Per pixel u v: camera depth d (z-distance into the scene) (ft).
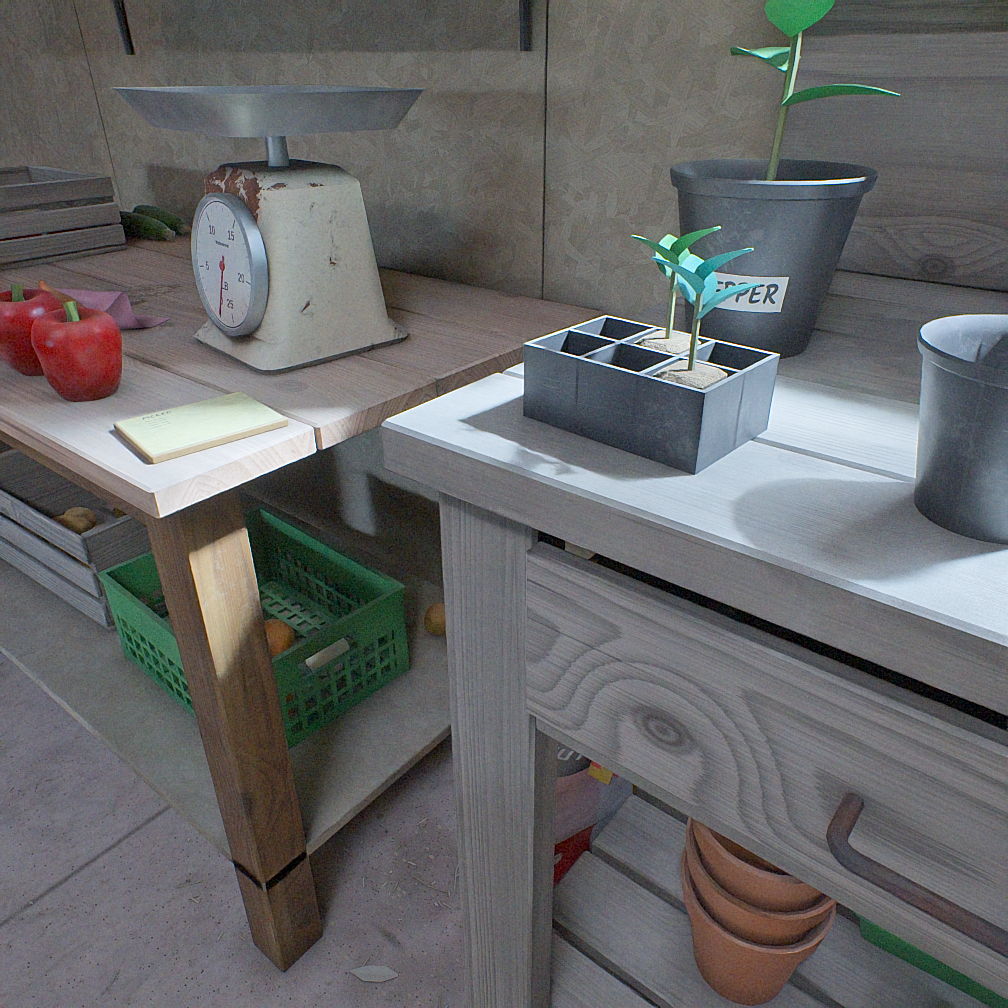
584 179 3.548
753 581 1.277
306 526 5.786
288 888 3.403
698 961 2.810
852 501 1.398
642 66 3.197
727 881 2.455
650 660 1.544
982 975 1.413
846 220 1.904
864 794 1.350
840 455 1.567
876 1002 2.752
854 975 2.831
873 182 1.883
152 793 4.451
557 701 1.773
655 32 3.115
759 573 1.265
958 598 1.144
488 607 1.896
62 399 2.732
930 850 1.311
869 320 2.386
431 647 4.575
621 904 3.064
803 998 2.762
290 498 6.208
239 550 2.650
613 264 3.619
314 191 2.832
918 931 1.390
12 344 2.809
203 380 2.902
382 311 3.203
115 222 4.830
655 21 3.100
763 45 2.895
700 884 2.526
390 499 5.387
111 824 4.273
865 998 2.763
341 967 3.592
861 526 1.322
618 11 3.174
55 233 4.597
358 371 2.985
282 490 6.238
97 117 5.839
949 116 2.555
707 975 2.772
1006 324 1.357
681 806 1.737
